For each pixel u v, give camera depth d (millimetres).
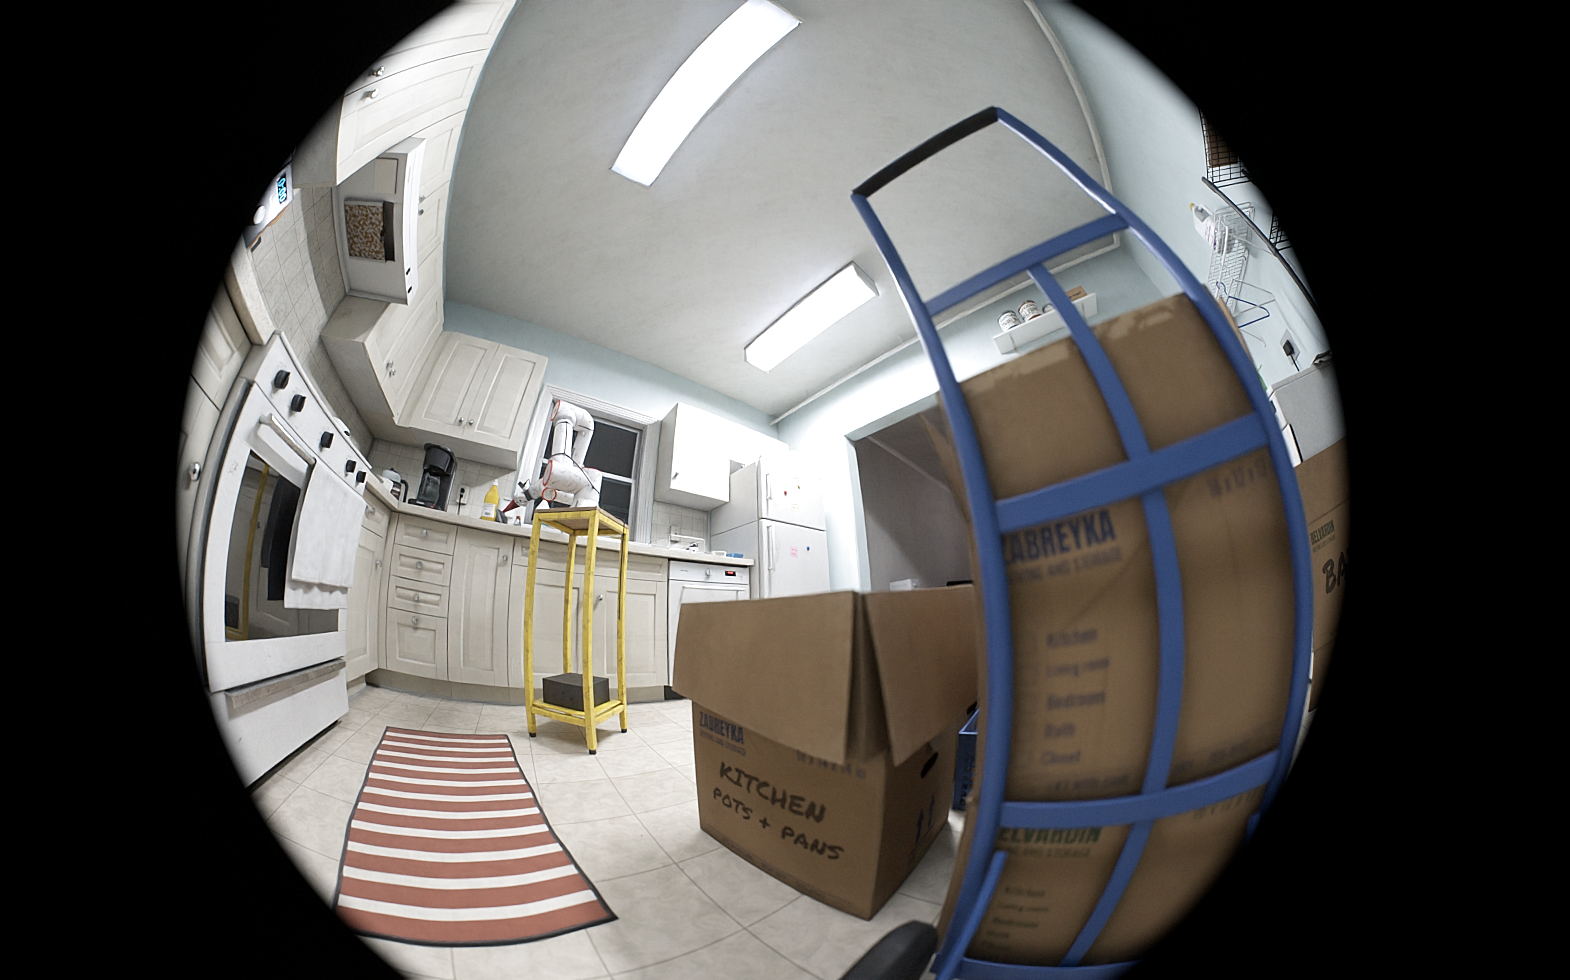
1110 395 180
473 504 1635
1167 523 132
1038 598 235
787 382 3249
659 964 134
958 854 193
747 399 3516
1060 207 1002
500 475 1800
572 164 1002
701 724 600
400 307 733
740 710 453
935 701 351
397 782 268
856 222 1573
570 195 1197
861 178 1264
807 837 357
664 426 2714
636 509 2515
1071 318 206
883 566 3722
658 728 1237
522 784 547
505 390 1647
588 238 1536
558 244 1511
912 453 4802
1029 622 236
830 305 2104
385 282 548
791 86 735
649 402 2768
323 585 317
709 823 517
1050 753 177
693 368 2982
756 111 886
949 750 489
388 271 515
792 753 427
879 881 260
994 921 105
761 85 731
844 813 335
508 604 1279
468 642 1074
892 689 315
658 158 1023
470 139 532
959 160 994
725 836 475
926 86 596
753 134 1025
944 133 233
